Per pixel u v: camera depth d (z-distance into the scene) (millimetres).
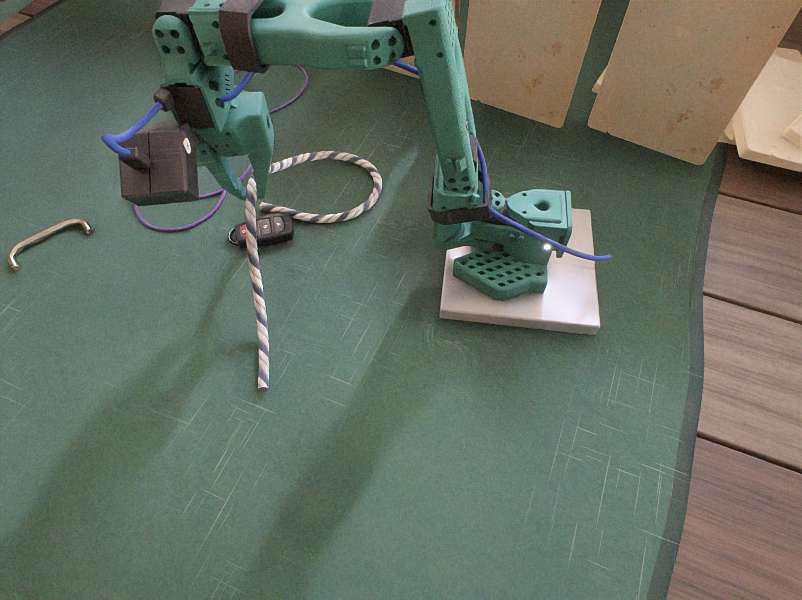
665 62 538
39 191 587
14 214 567
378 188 572
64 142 633
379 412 438
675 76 543
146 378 457
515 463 413
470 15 588
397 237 545
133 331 484
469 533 385
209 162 411
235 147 397
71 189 588
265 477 409
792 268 519
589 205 568
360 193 581
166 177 326
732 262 524
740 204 568
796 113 605
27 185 592
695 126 569
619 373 456
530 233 420
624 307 493
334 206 570
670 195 574
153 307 499
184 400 446
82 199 579
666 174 593
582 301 478
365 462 415
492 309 474
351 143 627
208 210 568
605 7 795
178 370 461
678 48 522
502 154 614
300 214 552
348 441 425
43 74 711
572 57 565
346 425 432
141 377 458
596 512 392
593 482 404
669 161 604
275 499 400
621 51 553
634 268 519
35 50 743
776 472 409
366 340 477
